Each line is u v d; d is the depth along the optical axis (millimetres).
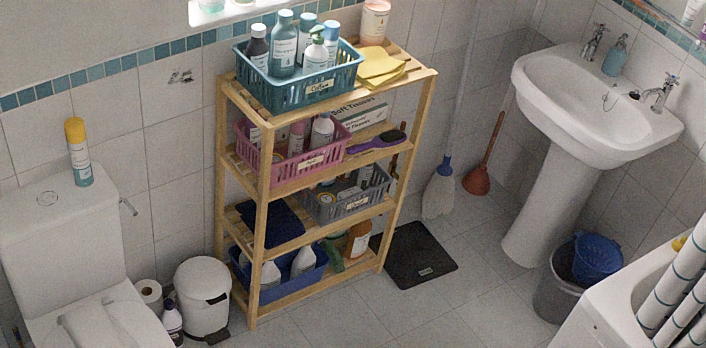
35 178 1955
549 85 2225
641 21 1908
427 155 2746
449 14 2149
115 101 1870
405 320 2547
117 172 2081
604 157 1929
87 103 1833
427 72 1899
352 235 2526
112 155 2019
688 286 1693
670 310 1796
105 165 2037
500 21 2283
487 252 2711
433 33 2191
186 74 1901
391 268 2662
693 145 1926
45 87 1734
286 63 1867
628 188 2268
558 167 2272
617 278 1920
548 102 1991
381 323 2547
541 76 2206
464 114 2637
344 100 1834
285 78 1899
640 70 2002
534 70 2175
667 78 1841
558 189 2330
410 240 2739
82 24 1643
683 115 1915
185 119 2035
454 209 2858
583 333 1962
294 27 1789
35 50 1643
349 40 2010
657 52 1905
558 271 2555
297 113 1810
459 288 2615
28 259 1927
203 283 2347
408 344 2486
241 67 1846
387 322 2547
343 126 2027
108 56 1752
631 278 1916
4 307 2318
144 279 2547
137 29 1724
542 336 2461
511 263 2670
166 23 1747
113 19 1670
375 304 2598
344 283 2665
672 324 1683
